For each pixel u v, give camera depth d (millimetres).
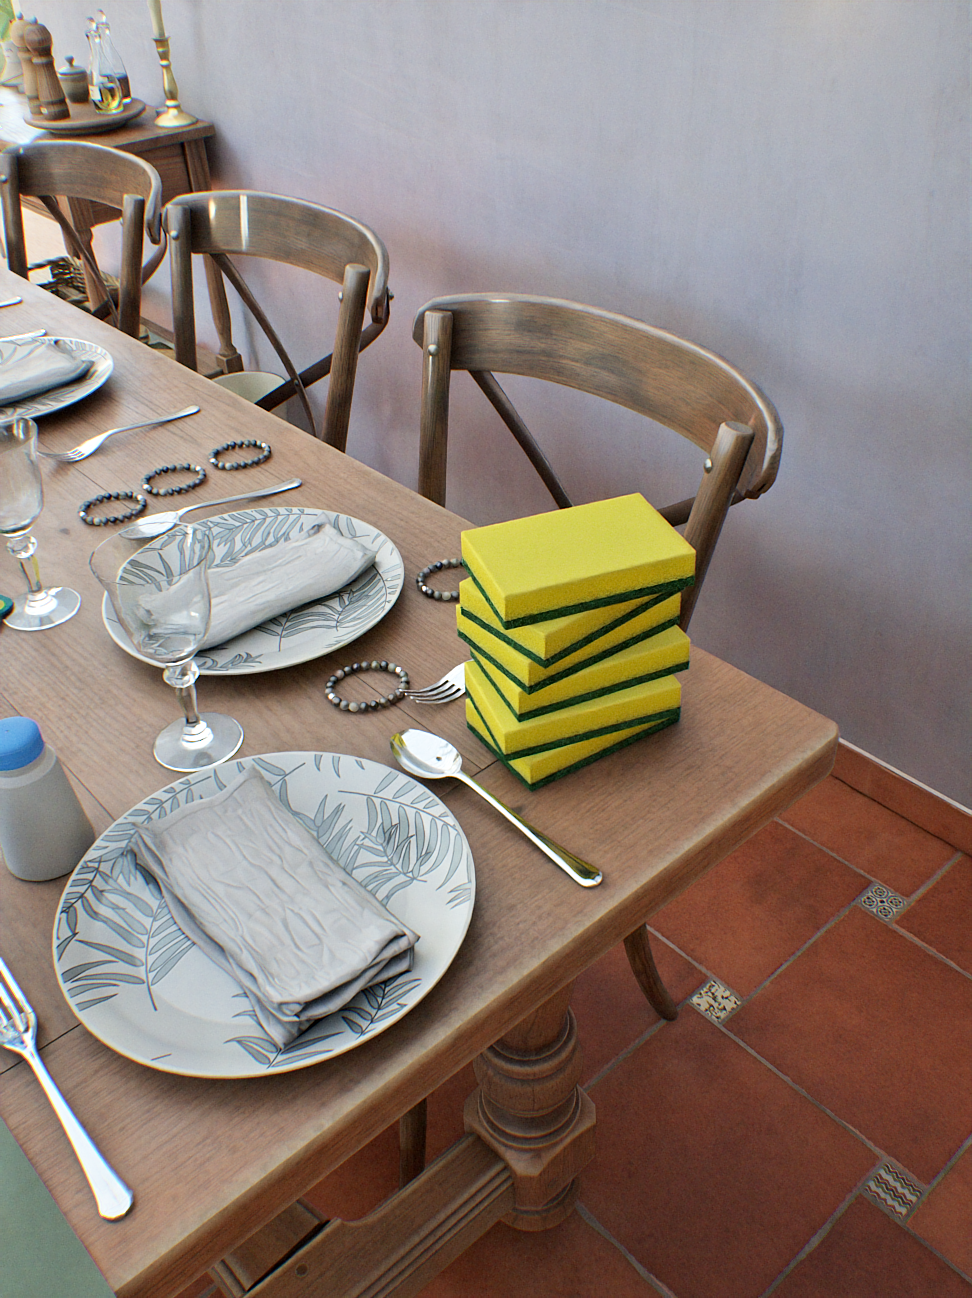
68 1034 698
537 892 772
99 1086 669
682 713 913
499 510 2365
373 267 1547
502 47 1826
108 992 705
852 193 1480
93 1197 616
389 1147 1453
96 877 775
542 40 1759
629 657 836
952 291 1435
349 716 928
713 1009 1595
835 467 1682
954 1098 1474
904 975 1627
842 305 1560
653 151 1690
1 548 1163
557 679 816
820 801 1908
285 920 728
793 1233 1346
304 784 846
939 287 1445
